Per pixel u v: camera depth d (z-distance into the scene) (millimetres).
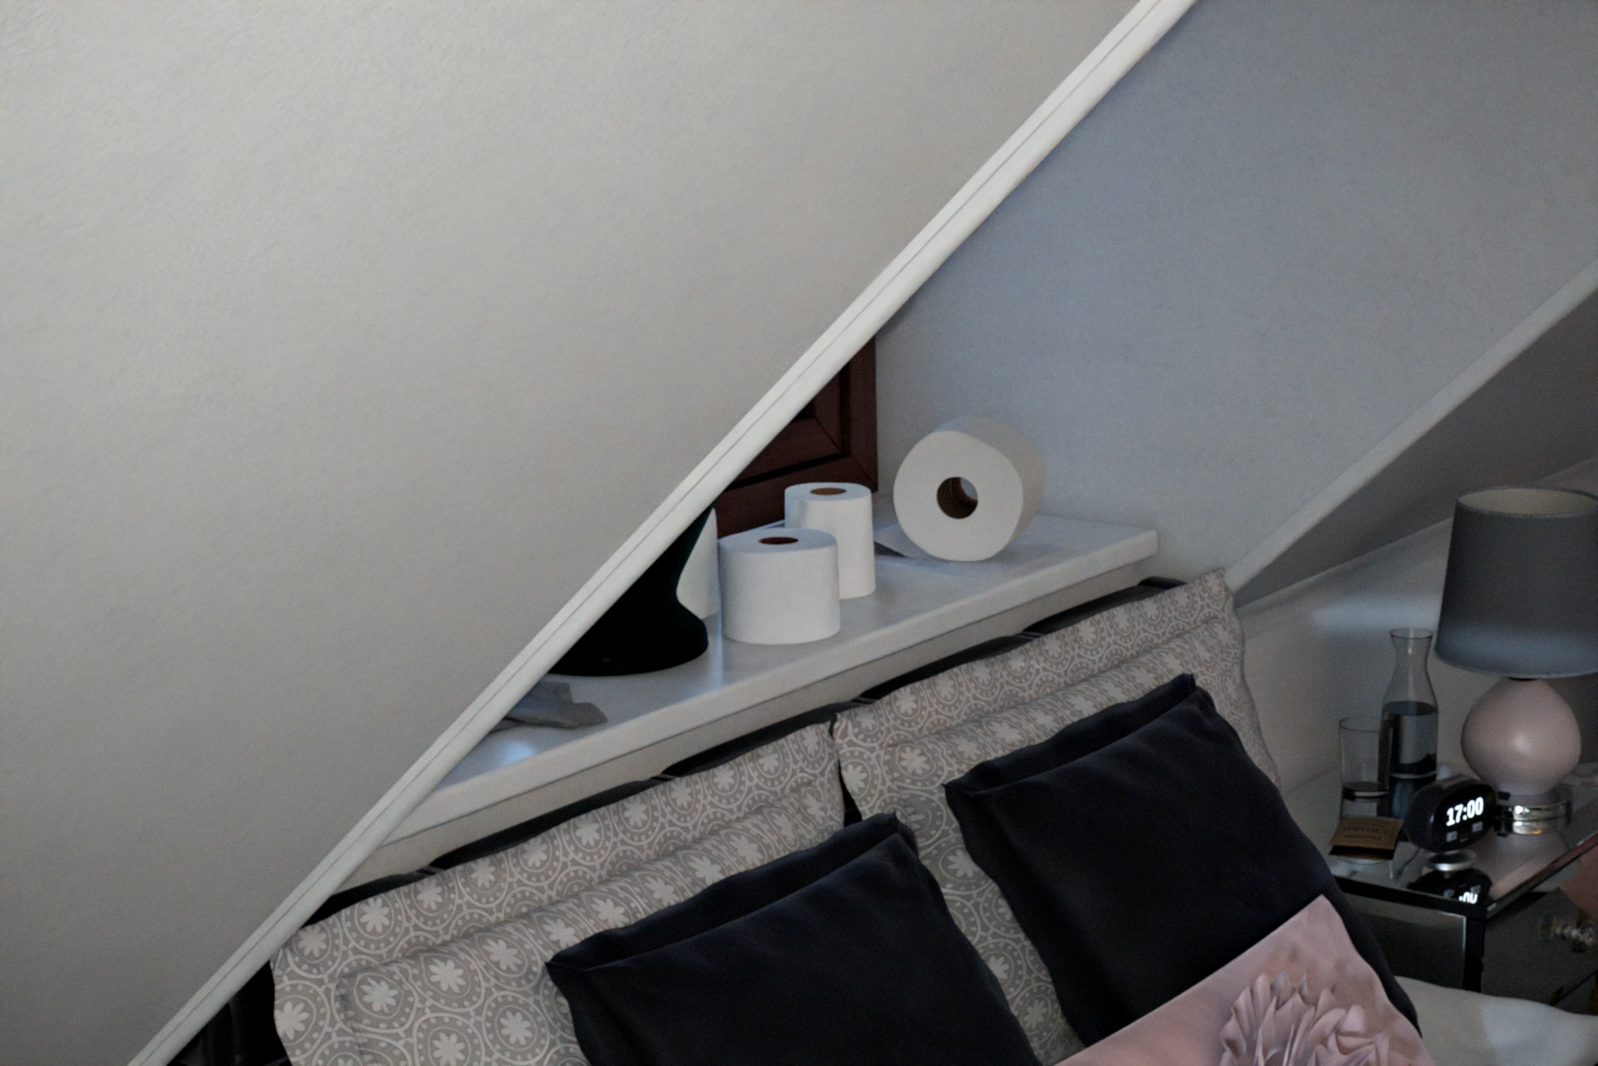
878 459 3414
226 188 1003
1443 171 2908
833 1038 2193
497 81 1056
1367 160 2957
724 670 2653
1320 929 2559
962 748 2677
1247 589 3284
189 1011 1993
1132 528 3197
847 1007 2221
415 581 1496
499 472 1427
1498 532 3337
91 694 1356
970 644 2976
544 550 1582
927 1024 2257
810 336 1534
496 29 1020
